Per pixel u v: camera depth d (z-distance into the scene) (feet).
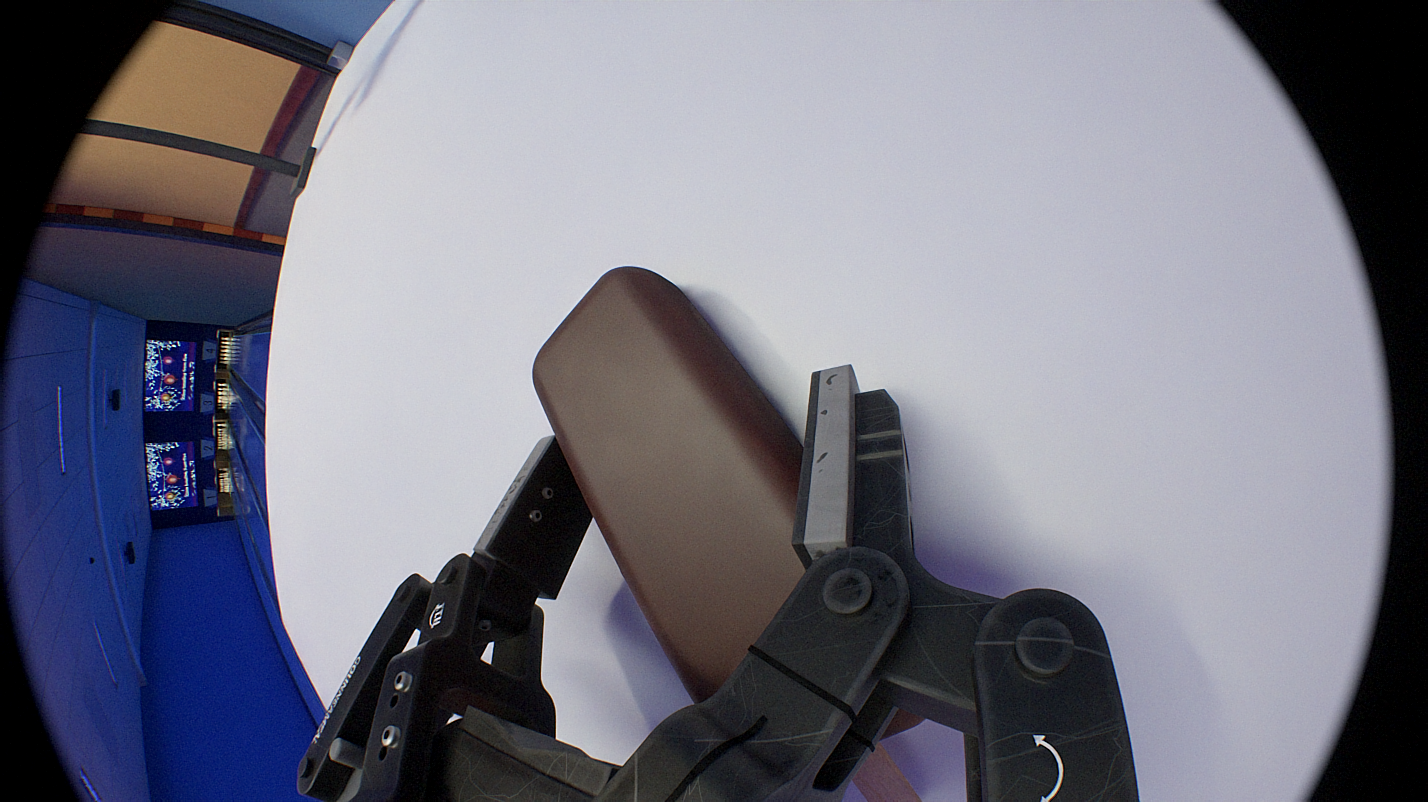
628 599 0.390
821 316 0.289
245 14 0.645
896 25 0.229
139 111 1.009
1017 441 0.231
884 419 0.200
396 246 0.626
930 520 0.261
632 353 0.280
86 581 8.067
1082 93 0.172
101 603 9.385
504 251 0.459
